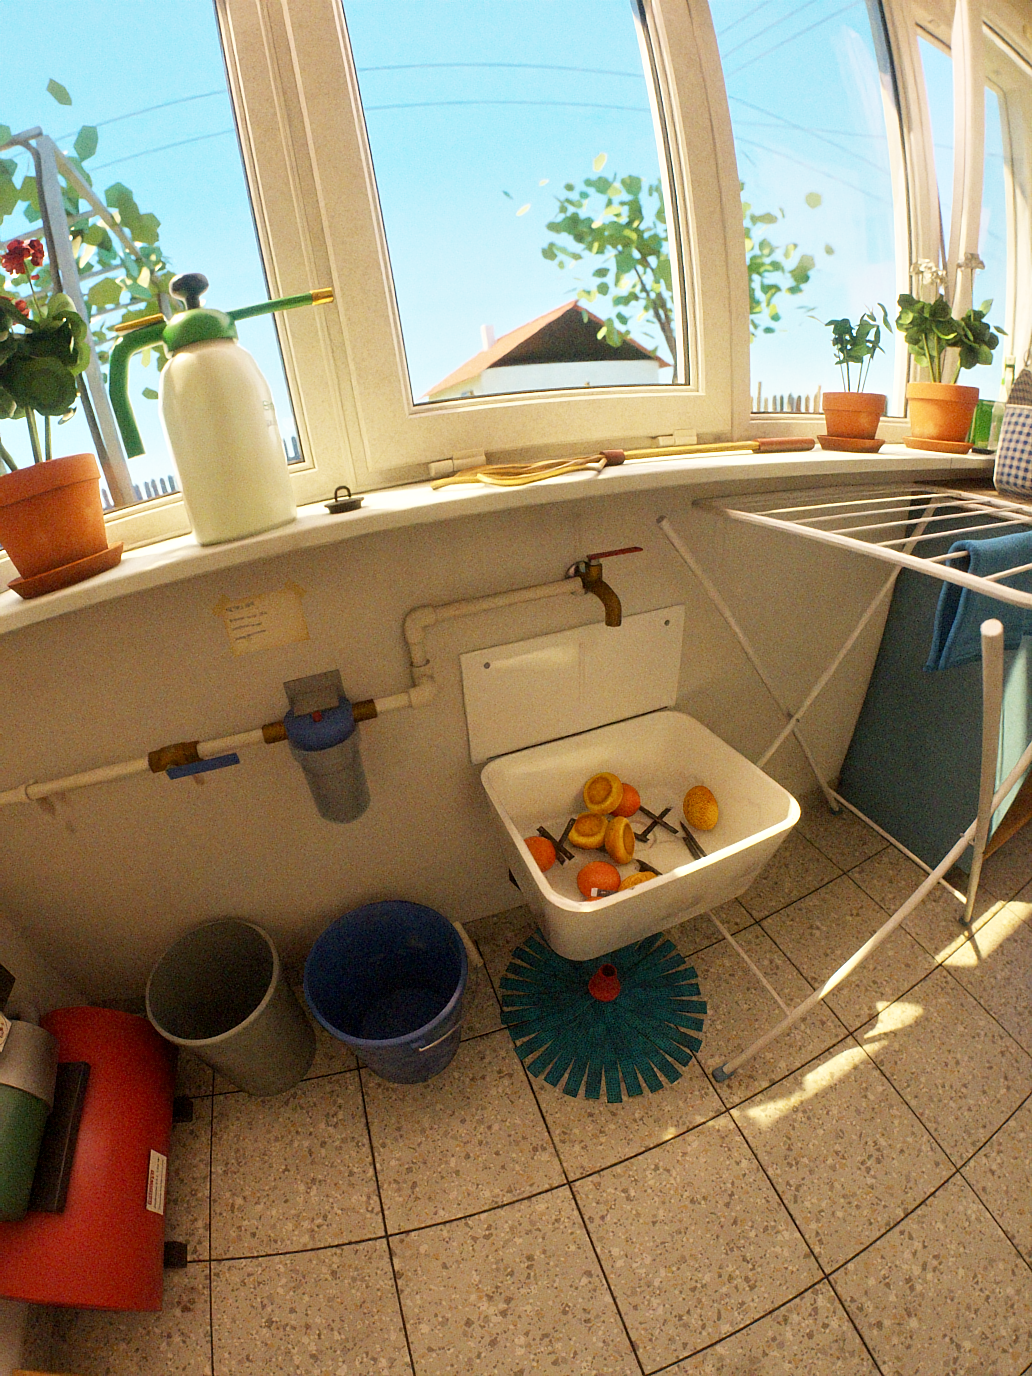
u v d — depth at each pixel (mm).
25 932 794
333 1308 469
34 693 602
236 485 464
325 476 676
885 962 733
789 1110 584
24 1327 365
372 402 623
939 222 578
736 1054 695
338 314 576
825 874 954
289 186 481
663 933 947
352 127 441
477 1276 493
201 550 482
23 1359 326
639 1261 465
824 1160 497
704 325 638
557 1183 593
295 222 506
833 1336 289
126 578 459
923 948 723
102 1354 383
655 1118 644
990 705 287
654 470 519
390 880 897
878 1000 678
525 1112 704
